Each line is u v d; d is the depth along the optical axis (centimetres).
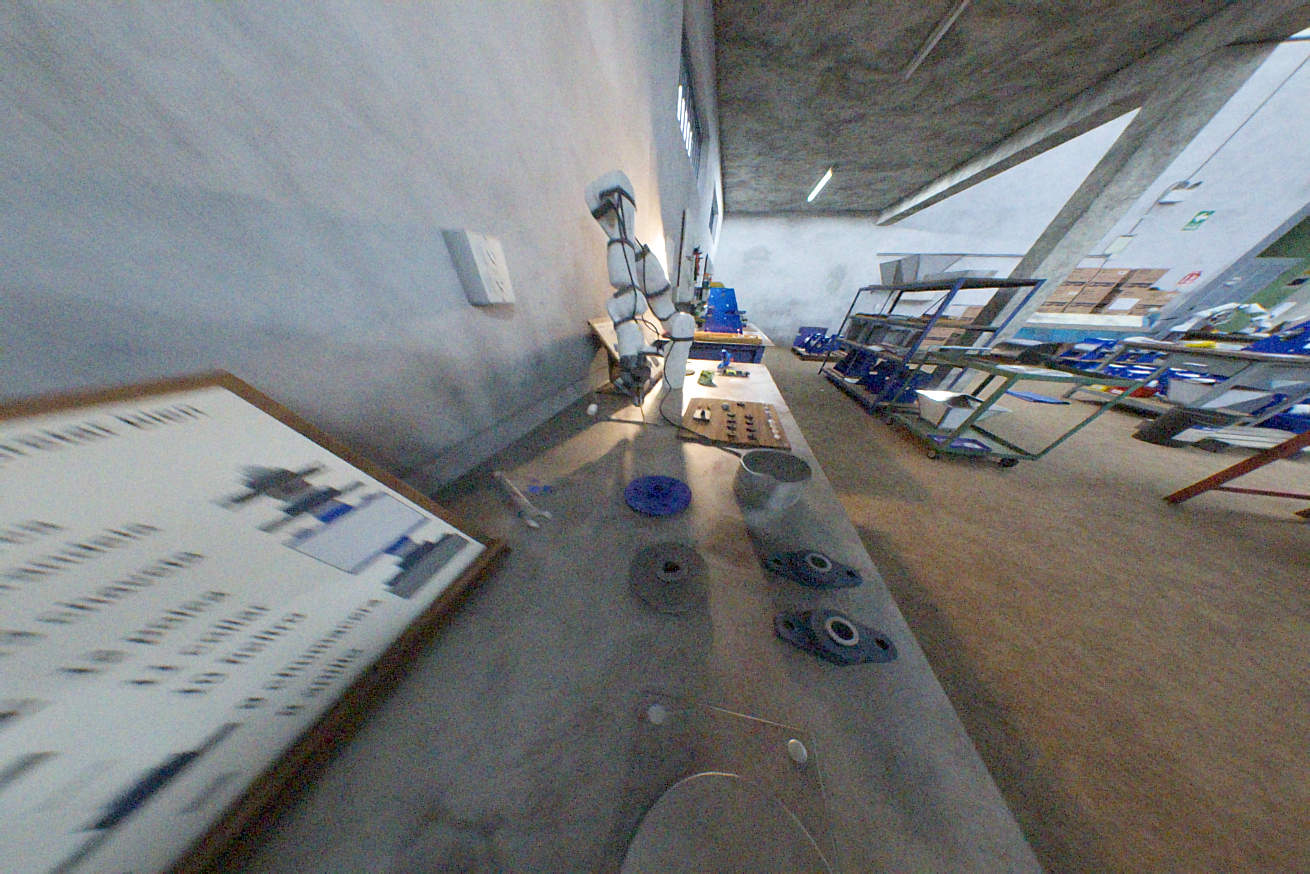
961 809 19.6
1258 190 410.1
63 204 18.2
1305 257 539.1
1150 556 124.2
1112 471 190.2
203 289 23.6
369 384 36.3
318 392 31.8
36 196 17.4
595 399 95.2
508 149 49.4
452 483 51.2
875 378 323.4
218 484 21.1
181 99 21.1
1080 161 422.3
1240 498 166.4
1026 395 342.3
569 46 58.7
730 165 349.8
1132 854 55.5
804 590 34.3
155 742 16.3
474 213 45.6
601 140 77.5
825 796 20.0
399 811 18.8
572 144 65.9
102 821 14.7
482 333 51.9
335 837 17.9
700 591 32.1
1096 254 482.8
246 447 22.8
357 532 26.4
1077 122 214.9
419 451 44.7
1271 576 116.5
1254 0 143.0
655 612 31.3
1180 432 221.6
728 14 165.4
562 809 19.1
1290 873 54.1
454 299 45.3
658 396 100.2
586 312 88.7
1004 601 102.8
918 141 285.5
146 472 19.0
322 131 28.2
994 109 236.2
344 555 25.2
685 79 174.4
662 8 98.1
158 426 19.9
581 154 70.0
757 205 491.6
